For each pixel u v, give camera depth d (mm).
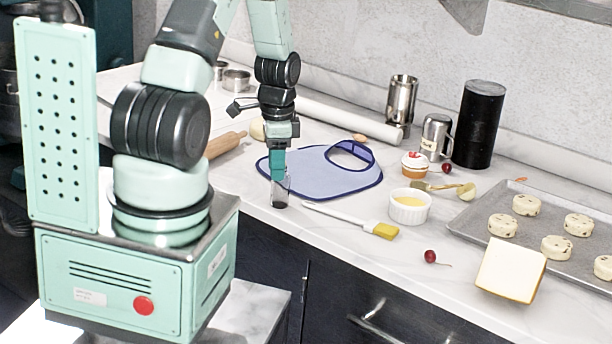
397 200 1638
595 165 1838
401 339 1456
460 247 1538
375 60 2162
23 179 2358
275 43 1399
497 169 1902
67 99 1029
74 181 1082
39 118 1054
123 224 1139
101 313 1169
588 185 1864
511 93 1943
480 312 1344
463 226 1615
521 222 1658
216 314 1360
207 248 1149
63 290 1170
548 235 1560
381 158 1891
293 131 1532
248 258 1719
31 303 2508
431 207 1682
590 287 1434
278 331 1457
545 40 1848
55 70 1015
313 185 1710
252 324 1345
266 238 1628
